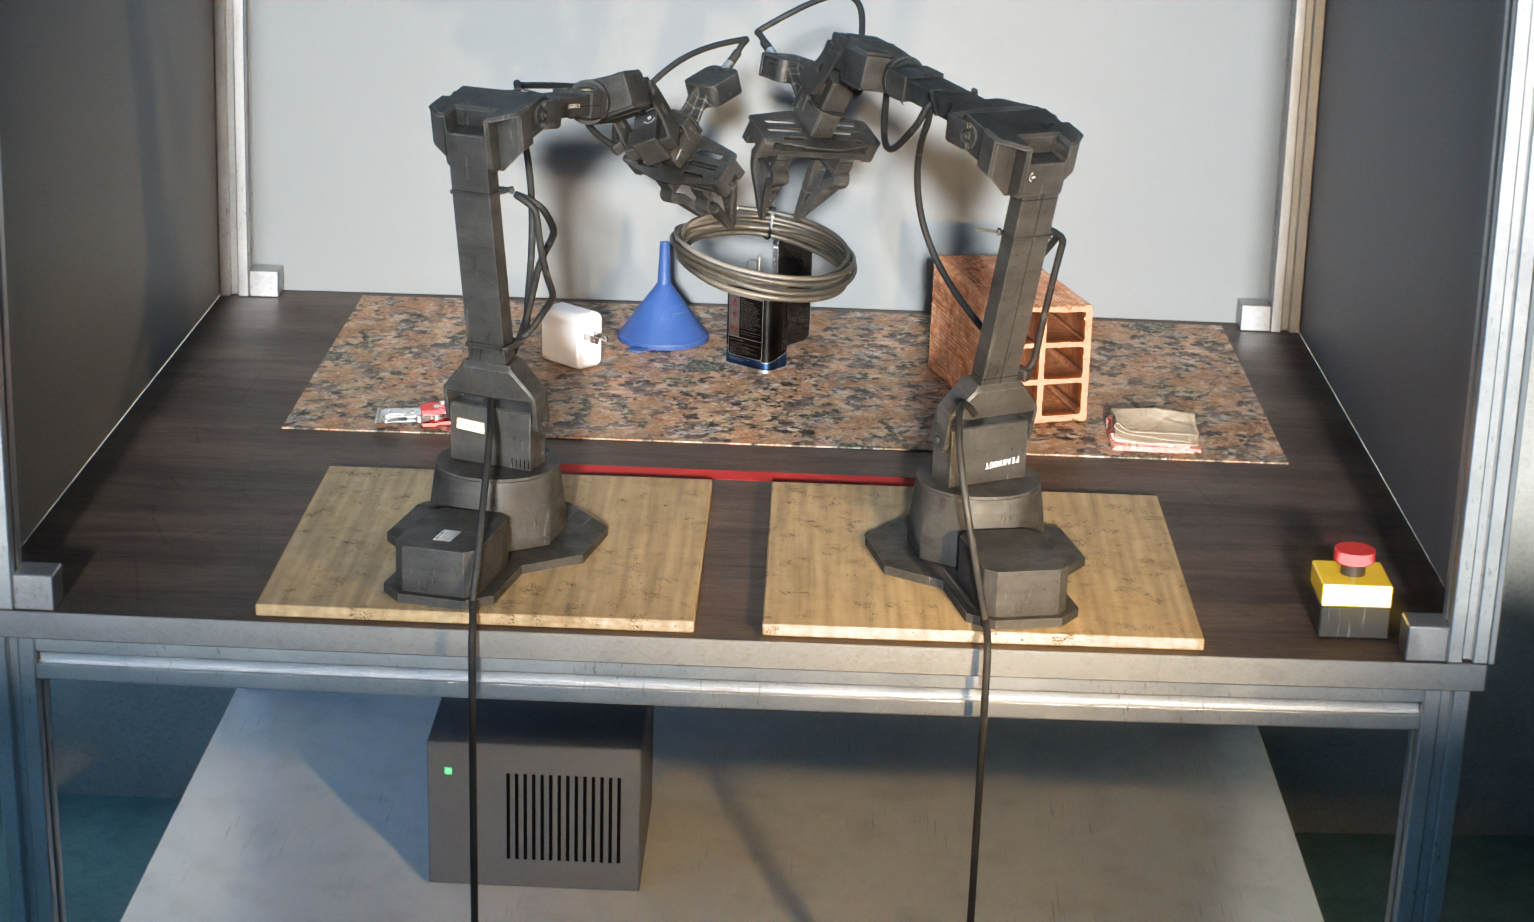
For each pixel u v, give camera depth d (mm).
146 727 4004
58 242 2864
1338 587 2621
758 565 2782
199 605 2633
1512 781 4013
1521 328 2478
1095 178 3646
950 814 3531
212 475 2993
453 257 3702
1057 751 3723
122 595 2651
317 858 3357
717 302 3713
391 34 3609
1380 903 3828
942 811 3538
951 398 2713
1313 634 2645
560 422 3197
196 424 3160
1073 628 2611
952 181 3652
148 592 2661
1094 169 3642
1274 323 3660
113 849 3873
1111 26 3581
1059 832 3488
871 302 3707
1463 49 2755
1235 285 3686
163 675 2631
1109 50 3591
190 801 3494
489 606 2622
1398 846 2687
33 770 2668
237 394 3273
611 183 3665
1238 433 3233
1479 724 3984
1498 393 2507
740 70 3613
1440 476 2812
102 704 3993
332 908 3236
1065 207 3659
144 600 2641
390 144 3656
